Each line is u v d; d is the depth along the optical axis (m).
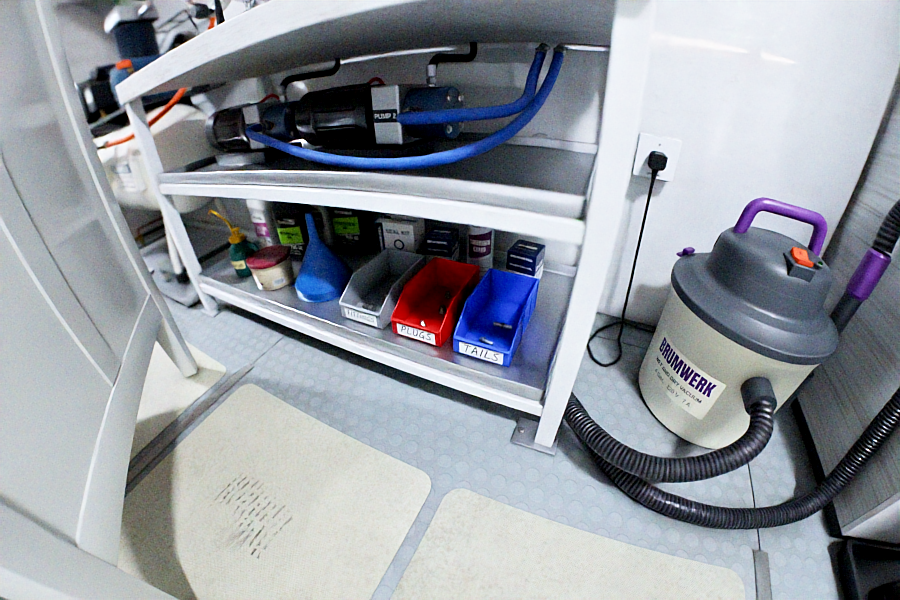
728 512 0.387
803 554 0.331
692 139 0.543
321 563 0.395
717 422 0.471
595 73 0.556
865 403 0.354
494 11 0.326
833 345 0.350
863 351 0.383
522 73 0.613
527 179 0.446
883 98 0.318
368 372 0.705
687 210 0.621
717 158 0.538
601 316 0.846
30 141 0.244
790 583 0.305
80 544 0.190
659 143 0.552
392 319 0.621
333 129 0.547
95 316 0.348
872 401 0.340
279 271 0.770
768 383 0.381
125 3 0.876
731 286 0.420
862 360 0.381
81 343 0.299
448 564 0.401
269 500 0.466
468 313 0.621
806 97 0.396
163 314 0.579
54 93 0.289
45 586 0.134
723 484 0.455
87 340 0.313
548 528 0.436
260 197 0.512
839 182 0.433
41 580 0.133
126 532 0.382
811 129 0.419
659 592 0.342
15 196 0.216
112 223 0.446
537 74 0.441
